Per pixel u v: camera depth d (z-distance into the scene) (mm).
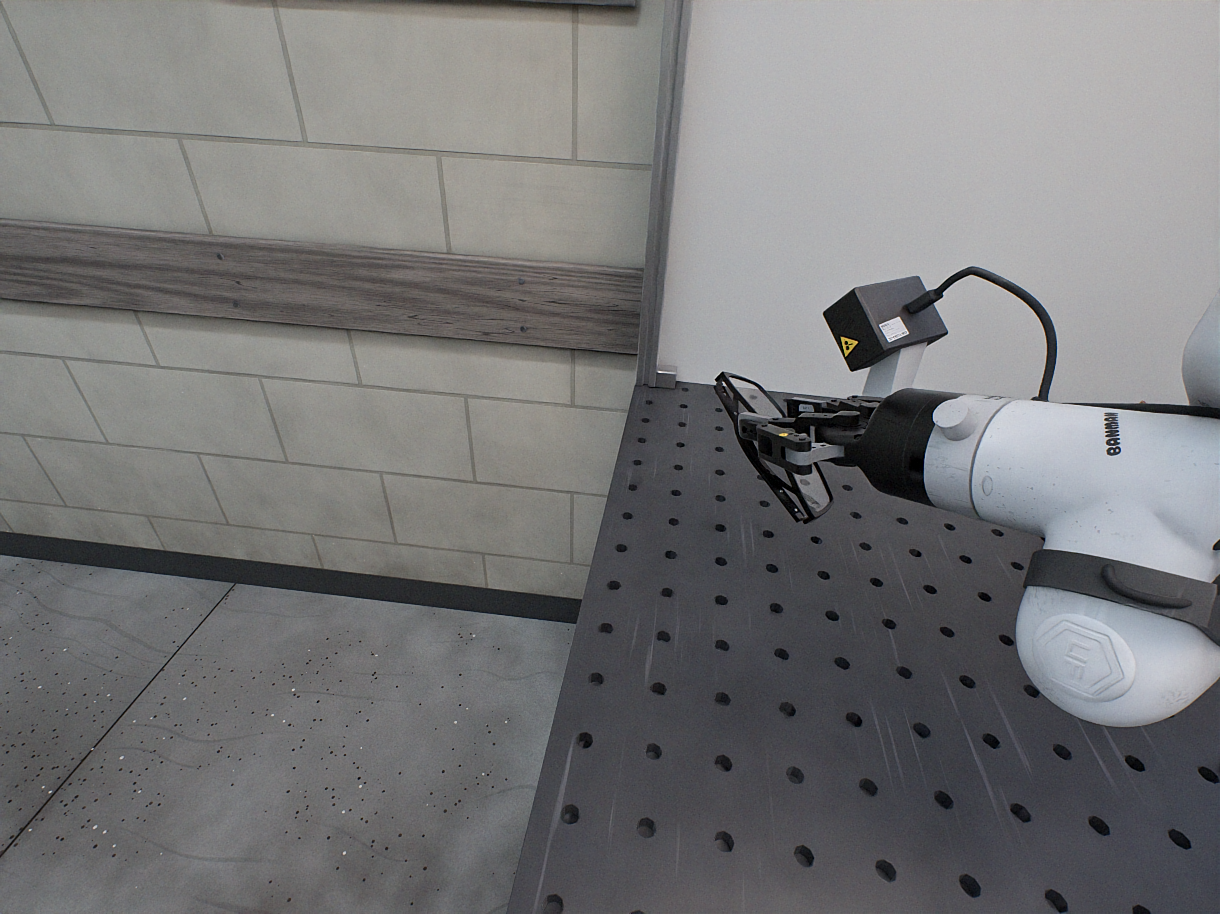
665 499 662
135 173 914
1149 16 596
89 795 1047
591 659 484
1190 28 596
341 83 812
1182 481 255
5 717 1157
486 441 1131
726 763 426
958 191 707
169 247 956
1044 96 644
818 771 415
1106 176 677
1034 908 353
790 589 557
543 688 1262
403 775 1099
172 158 895
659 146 699
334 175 882
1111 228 705
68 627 1335
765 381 882
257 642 1325
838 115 681
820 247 765
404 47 779
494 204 880
